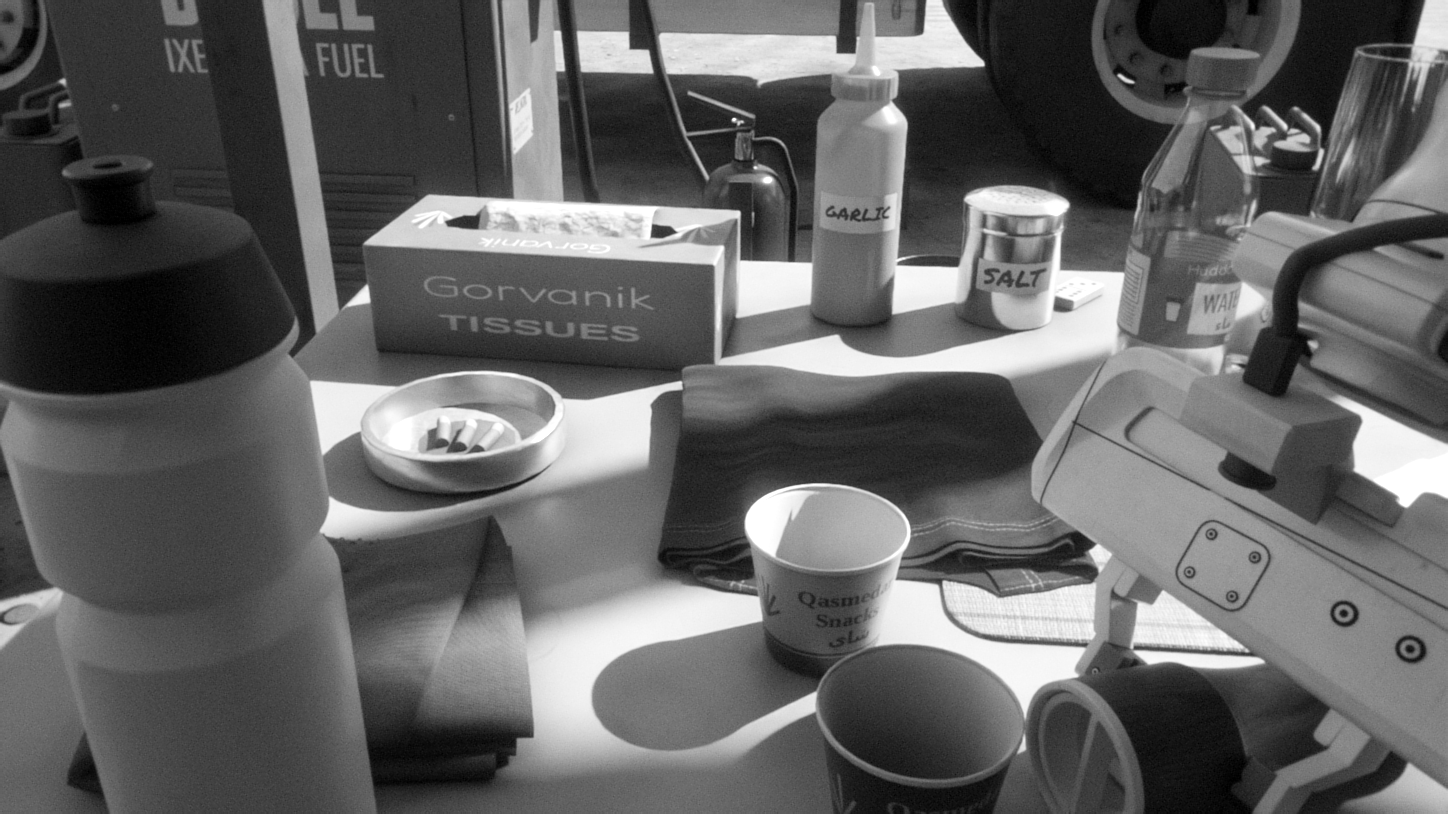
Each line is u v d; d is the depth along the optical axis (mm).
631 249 759
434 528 599
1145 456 442
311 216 1481
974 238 823
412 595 508
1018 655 511
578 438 687
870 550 516
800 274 939
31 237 284
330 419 707
